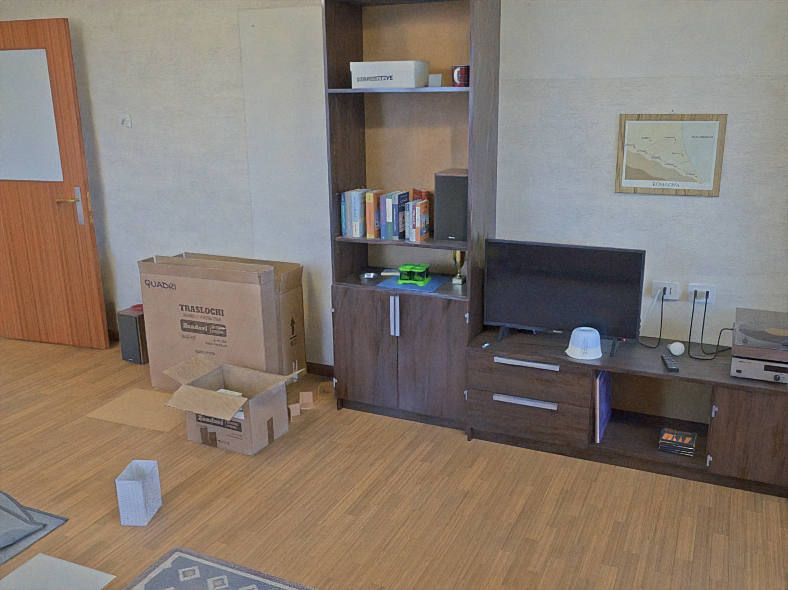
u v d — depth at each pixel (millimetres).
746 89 3109
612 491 3122
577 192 3516
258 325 3885
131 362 4691
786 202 3152
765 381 2981
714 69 3141
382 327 3676
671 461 3181
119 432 3730
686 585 2531
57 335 5012
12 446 3600
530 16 3404
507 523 2905
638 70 3268
